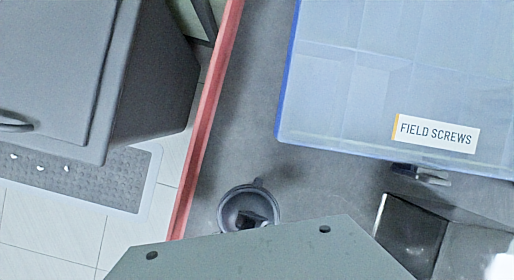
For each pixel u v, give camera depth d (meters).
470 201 0.237
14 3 0.364
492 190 0.236
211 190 0.228
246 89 0.220
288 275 0.100
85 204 1.022
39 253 1.043
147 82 0.515
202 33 0.847
